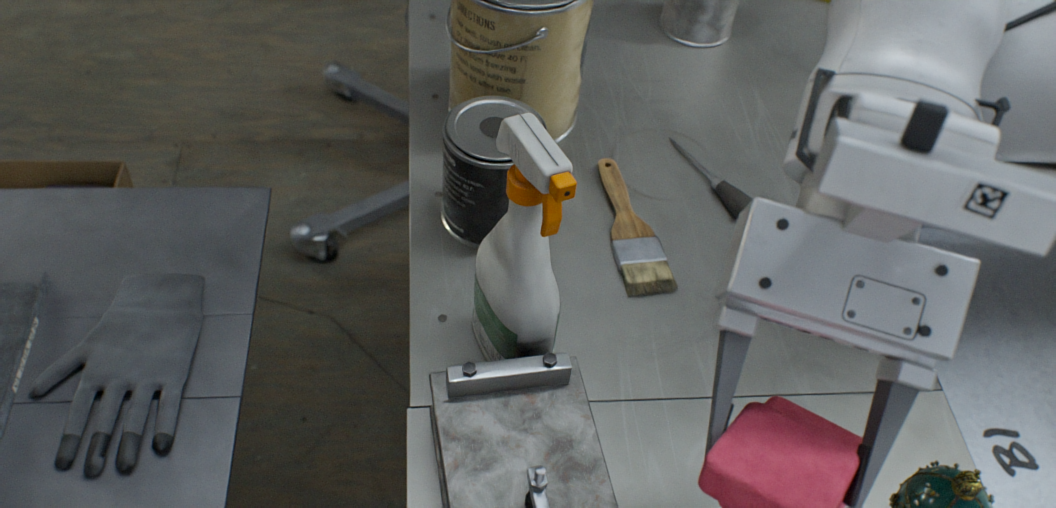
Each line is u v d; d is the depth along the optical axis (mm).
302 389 1978
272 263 2213
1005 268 974
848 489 463
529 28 922
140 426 818
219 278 956
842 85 449
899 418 449
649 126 1095
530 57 949
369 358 2045
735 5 1187
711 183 1034
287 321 2099
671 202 1009
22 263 952
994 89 480
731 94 1149
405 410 1960
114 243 979
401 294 2175
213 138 2501
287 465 1855
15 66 2652
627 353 865
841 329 450
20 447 811
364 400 1970
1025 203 334
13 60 2670
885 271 441
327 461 1867
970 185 336
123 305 906
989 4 440
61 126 2492
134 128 2507
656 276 919
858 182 347
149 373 852
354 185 2414
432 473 766
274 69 2724
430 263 924
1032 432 834
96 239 981
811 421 512
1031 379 875
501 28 926
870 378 864
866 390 855
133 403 828
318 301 2144
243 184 2389
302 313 2117
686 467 786
